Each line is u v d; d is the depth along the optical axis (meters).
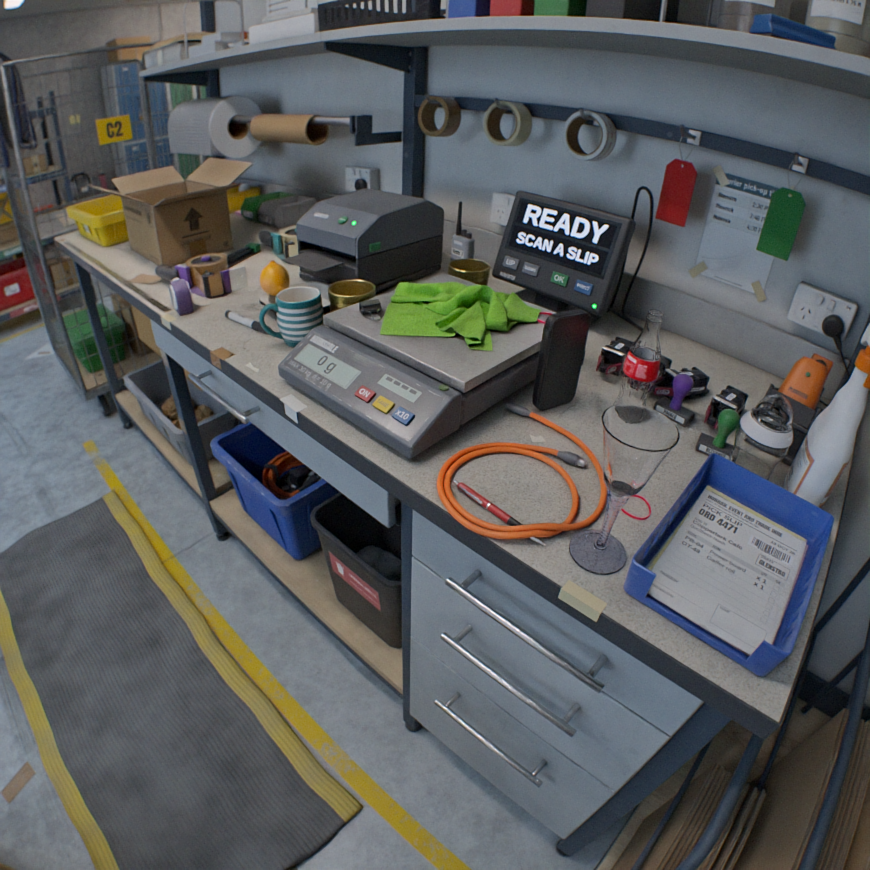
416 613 0.847
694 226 0.942
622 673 0.559
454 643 0.717
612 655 0.558
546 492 0.645
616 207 1.039
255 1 1.450
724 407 0.780
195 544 1.700
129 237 1.423
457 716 0.839
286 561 1.432
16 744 1.067
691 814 0.672
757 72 0.720
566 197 1.108
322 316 0.916
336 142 1.516
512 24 0.691
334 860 0.971
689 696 0.498
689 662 0.454
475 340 0.773
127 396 2.076
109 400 2.389
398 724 1.253
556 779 0.784
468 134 1.198
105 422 2.240
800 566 0.535
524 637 0.587
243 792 1.066
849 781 0.559
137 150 4.715
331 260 1.084
